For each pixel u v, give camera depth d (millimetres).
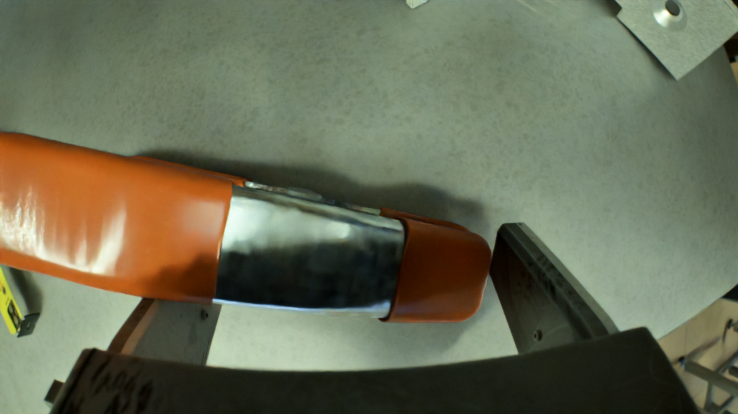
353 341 130
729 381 630
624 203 125
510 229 100
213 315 98
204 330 90
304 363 131
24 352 142
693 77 122
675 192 123
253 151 134
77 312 139
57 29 144
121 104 139
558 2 128
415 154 130
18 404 143
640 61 125
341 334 131
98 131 139
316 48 134
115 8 141
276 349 132
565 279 74
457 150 130
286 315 132
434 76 131
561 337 65
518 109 128
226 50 136
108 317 137
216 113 135
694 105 122
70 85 142
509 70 129
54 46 144
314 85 133
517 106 128
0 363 144
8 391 144
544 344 73
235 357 133
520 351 85
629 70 125
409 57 131
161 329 68
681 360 936
